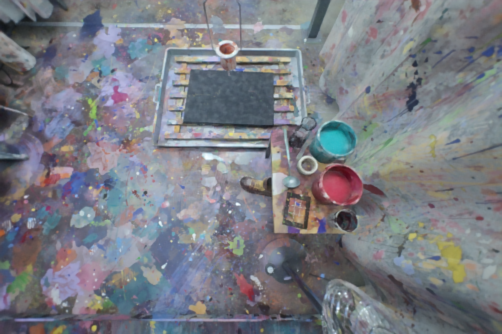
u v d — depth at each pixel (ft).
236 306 3.621
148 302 3.627
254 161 4.440
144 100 4.878
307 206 2.860
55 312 3.569
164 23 5.623
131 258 3.839
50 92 4.921
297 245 3.881
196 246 3.913
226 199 4.187
